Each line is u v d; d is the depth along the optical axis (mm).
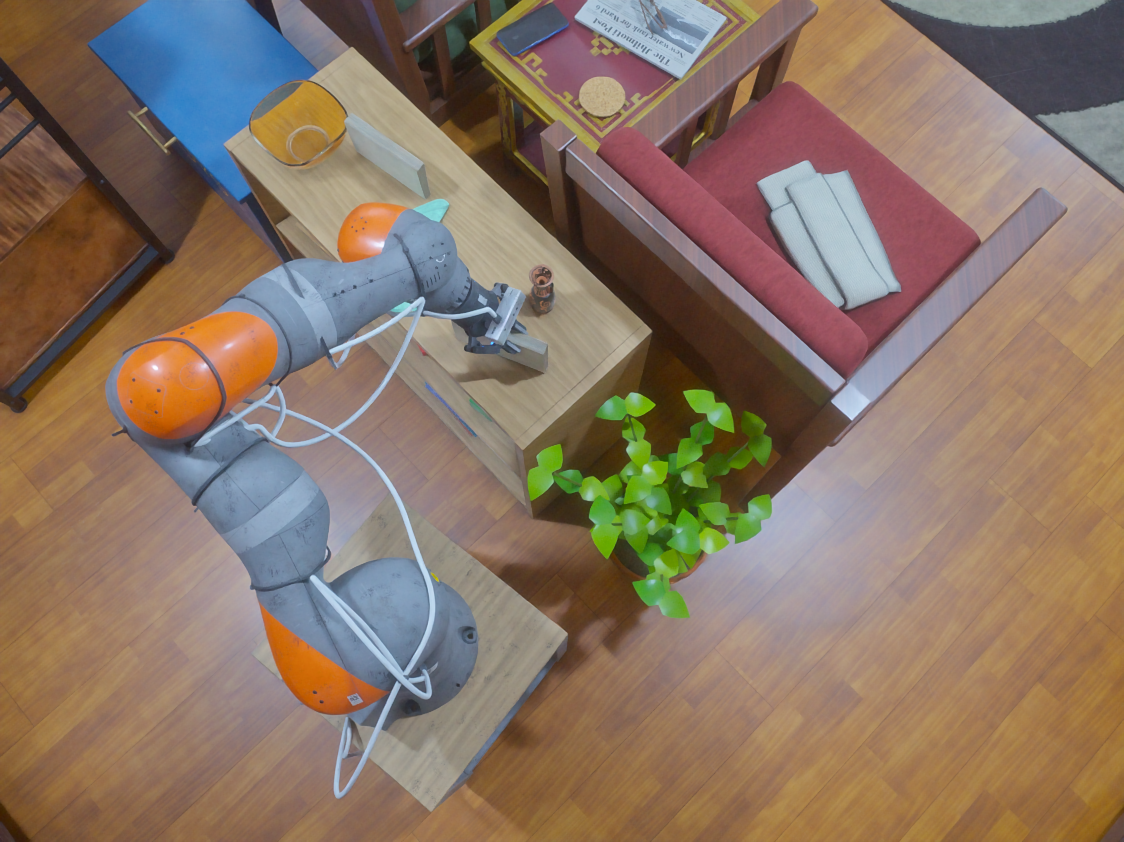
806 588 2259
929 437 2368
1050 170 2588
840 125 2133
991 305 2472
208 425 1166
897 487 2331
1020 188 2572
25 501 2308
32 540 2281
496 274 1768
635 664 2206
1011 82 2660
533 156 2458
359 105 1871
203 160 2135
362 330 2378
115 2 2730
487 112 2631
